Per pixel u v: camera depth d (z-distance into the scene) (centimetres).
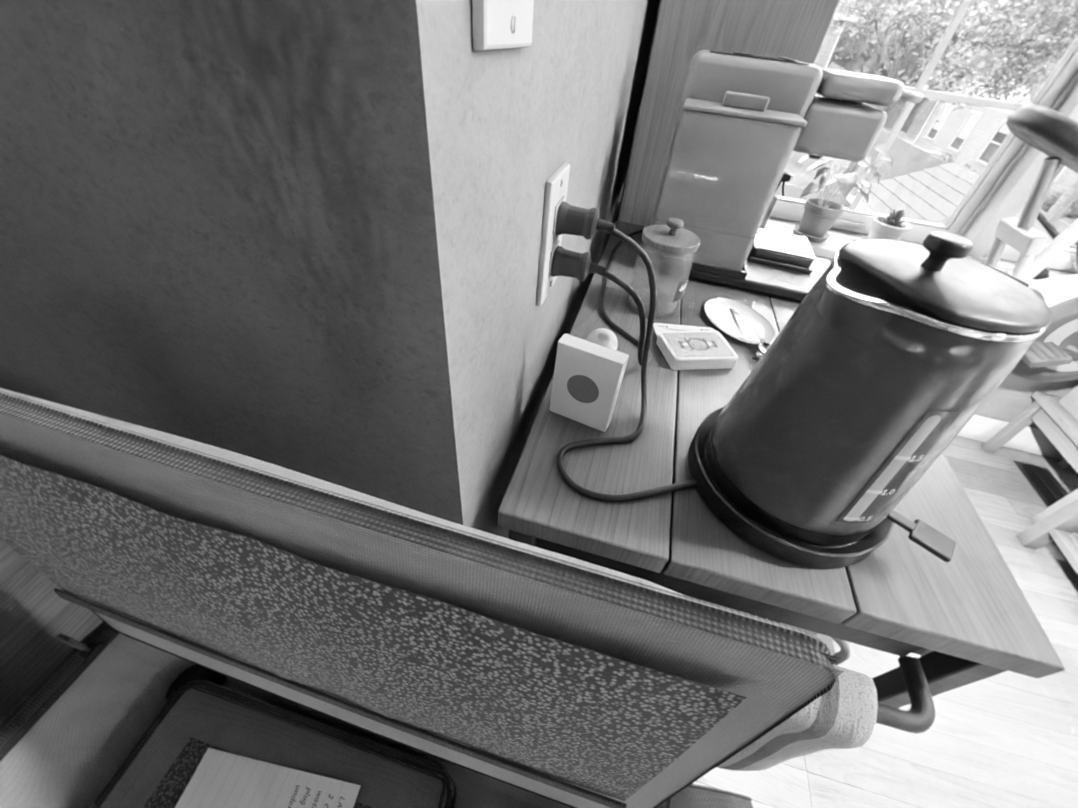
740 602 41.4
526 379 46.2
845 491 30.0
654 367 53.0
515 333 36.2
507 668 16.7
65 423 17.1
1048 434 151.0
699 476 38.7
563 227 38.0
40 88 18.3
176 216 21.1
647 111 79.7
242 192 19.2
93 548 21.0
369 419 28.3
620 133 79.0
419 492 33.0
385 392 26.0
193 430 36.4
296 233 19.9
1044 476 165.7
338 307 22.3
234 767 36.7
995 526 145.7
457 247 20.4
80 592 29.0
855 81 56.2
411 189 17.0
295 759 37.7
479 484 36.6
